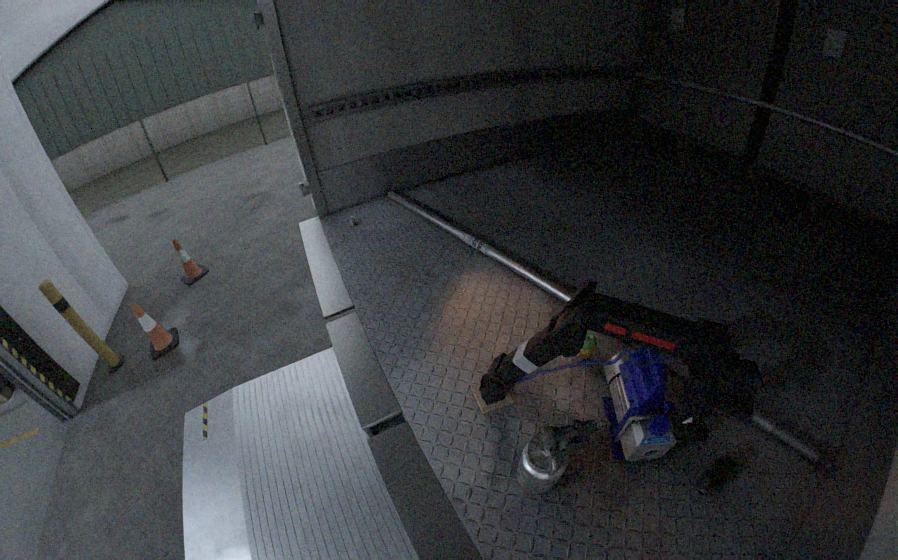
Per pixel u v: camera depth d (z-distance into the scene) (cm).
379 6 131.5
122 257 382.2
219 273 320.2
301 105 141.4
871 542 24.5
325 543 125.9
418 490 68.4
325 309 118.4
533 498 64.9
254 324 255.7
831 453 55.6
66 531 110.8
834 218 143.6
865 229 132.5
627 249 132.8
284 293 284.9
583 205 164.3
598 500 62.5
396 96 161.7
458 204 173.3
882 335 71.7
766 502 52.6
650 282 115.8
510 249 138.5
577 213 158.2
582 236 142.4
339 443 167.9
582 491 64.6
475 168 209.9
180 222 446.9
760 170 171.7
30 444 151.0
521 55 180.0
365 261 139.9
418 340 104.3
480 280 124.6
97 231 490.4
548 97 206.0
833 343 80.9
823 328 86.5
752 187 177.0
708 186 178.2
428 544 58.8
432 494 67.5
